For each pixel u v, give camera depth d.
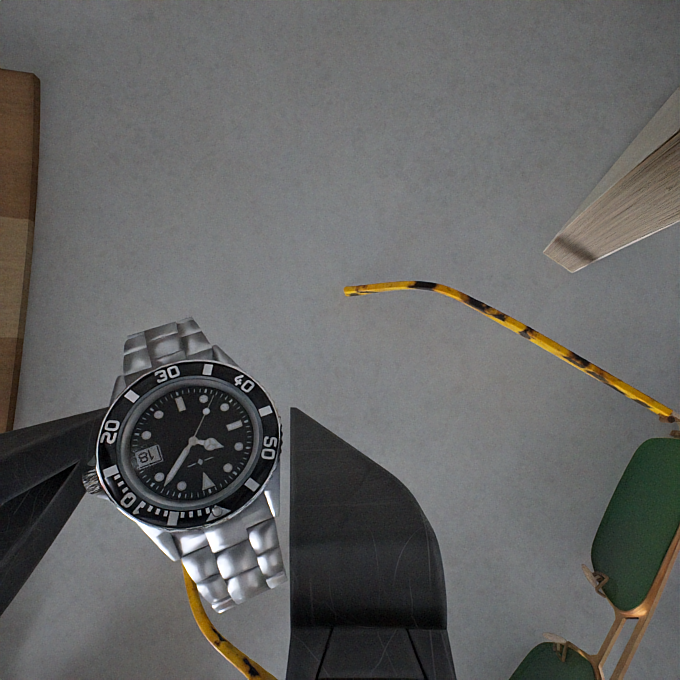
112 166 0.223
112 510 0.207
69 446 0.123
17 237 0.214
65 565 0.204
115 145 0.224
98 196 0.221
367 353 0.215
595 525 0.208
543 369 0.215
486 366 0.215
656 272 0.220
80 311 0.215
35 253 0.218
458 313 0.217
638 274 0.220
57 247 0.218
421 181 0.224
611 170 0.198
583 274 0.220
